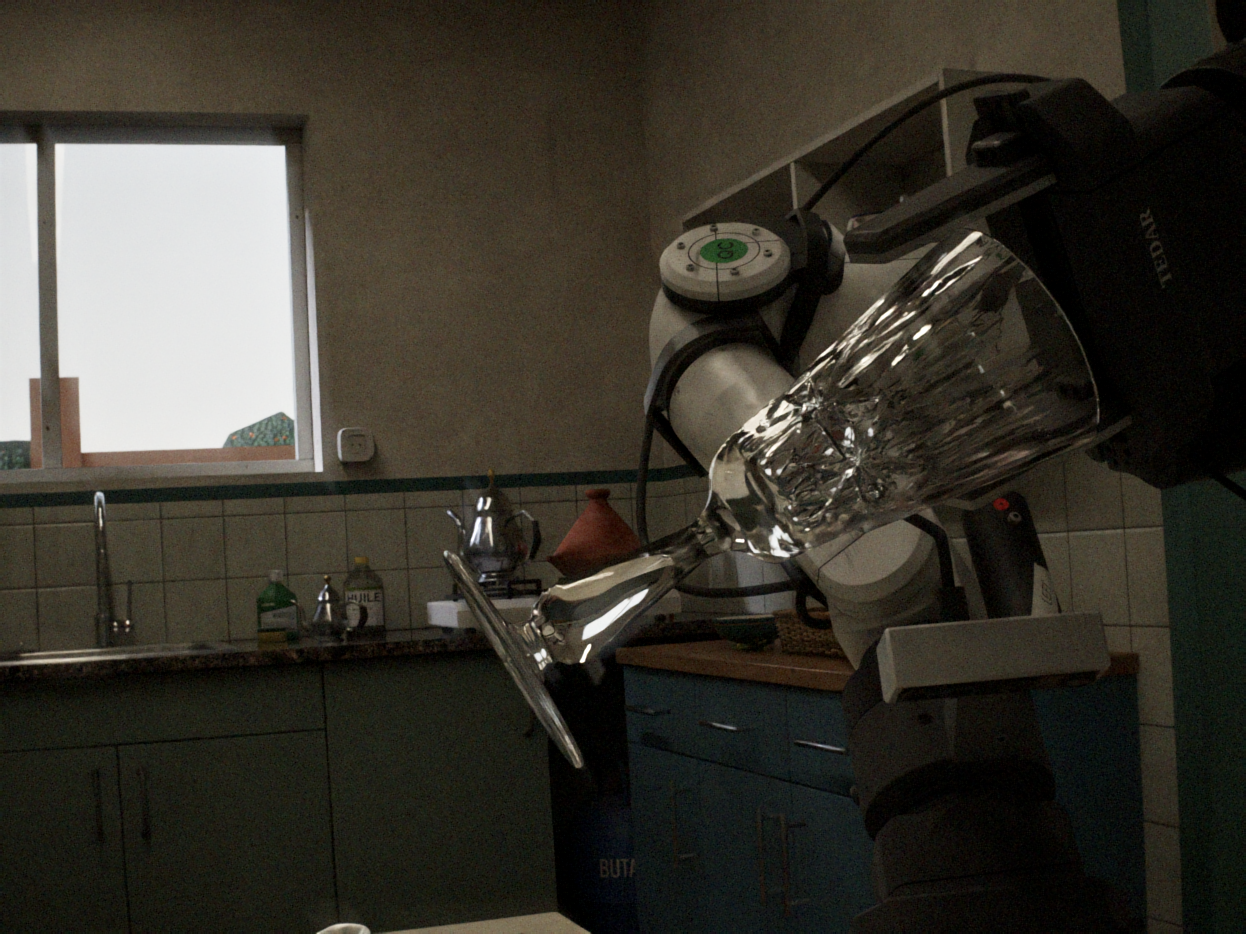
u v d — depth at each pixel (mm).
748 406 893
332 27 4068
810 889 2605
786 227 999
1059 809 689
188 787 3281
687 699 3081
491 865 3491
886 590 746
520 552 3786
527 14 4253
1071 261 478
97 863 3206
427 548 4060
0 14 3781
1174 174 470
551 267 4229
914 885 666
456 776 3478
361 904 3387
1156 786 2399
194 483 3878
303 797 3362
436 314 4115
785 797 2685
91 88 3849
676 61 4113
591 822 3768
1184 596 2322
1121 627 2474
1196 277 478
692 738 3065
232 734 3320
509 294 4185
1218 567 2312
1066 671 640
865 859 2424
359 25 4093
